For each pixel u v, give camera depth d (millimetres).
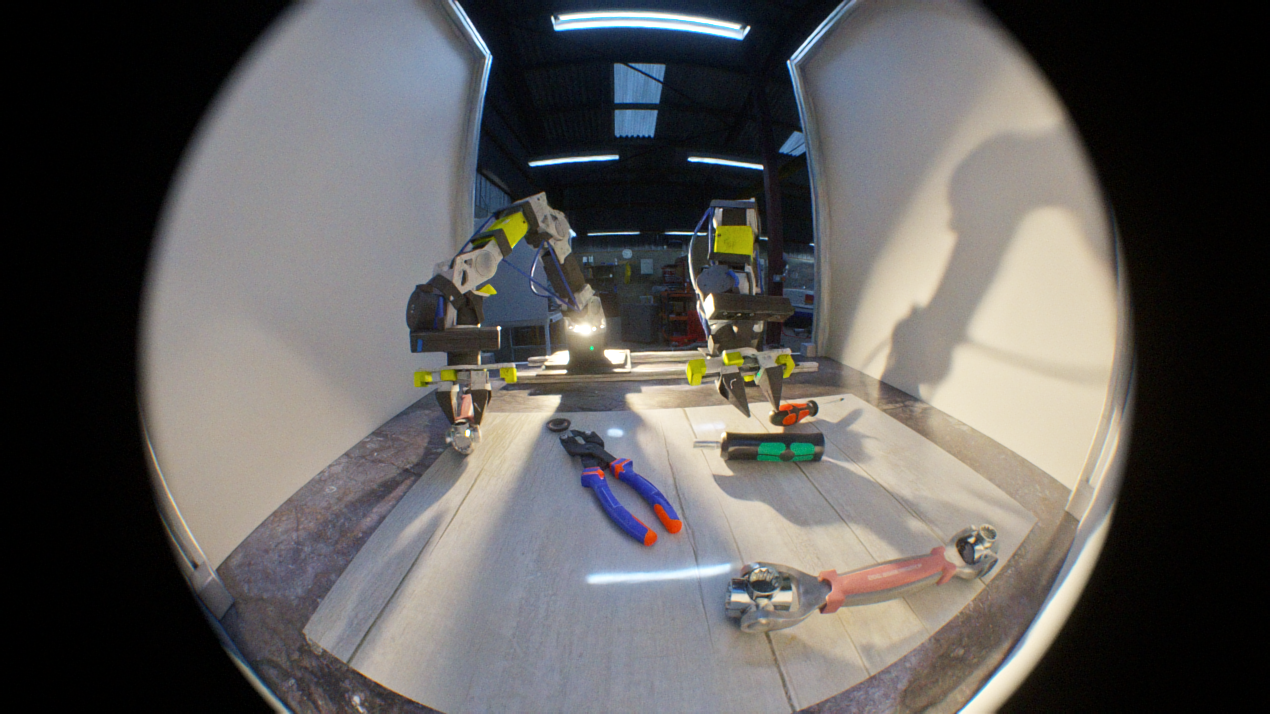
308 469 236
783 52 2962
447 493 278
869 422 400
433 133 487
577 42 3321
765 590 140
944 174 296
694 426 444
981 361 297
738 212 526
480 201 3948
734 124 5630
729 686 100
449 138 561
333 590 113
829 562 179
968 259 300
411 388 531
